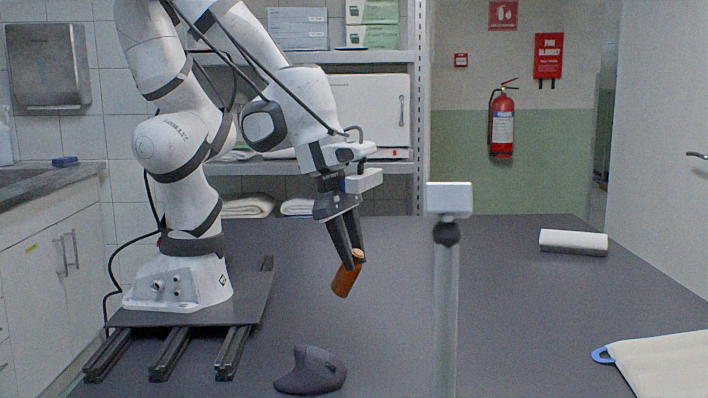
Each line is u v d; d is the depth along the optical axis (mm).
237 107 2672
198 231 1197
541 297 1345
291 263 1599
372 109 2316
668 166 2252
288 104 974
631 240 2569
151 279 1219
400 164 2342
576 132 4056
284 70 970
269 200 2577
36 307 2206
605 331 1171
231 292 1283
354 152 950
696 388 897
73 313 2487
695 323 1201
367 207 2799
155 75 1147
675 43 2193
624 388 966
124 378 1018
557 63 3920
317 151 967
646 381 933
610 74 6700
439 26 3915
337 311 1283
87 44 2651
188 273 1203
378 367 1043
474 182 4141
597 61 3951
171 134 1101
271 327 1209
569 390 962
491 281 1447
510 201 4168
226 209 2462
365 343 1134
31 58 2545
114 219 2830
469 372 1022
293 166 2349
